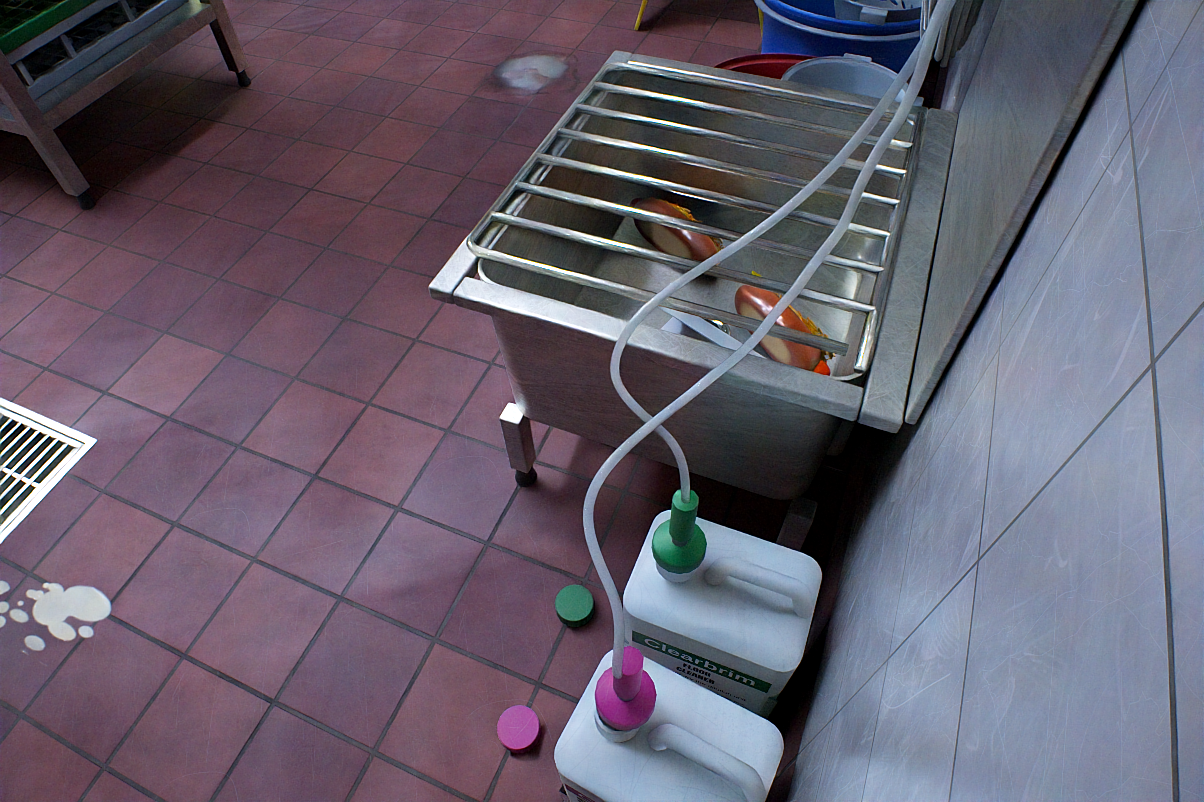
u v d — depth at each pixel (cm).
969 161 70.9
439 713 89.7
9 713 90.6
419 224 148.2
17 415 120.9
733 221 115.8
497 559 102.3
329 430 117.0
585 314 72.7
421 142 166.5
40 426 119.2
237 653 95.0
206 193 157.7
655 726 65.0
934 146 88.7
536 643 94.8
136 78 191.5
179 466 113.6
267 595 99.9
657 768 62.8
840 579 82.0
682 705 66.0
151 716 90.2
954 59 142.4
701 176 112.0
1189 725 16.1
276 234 148.0
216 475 112.3
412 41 197.2
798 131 100.5
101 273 142.7
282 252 144.4
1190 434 19.9
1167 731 16.8
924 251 77.0
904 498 59.5
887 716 43.1
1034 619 26.7
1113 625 20.9
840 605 75.8
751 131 103.3
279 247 145.4
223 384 123.7
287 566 102.5
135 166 165.5
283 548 104.3
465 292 75.2
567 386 86.1
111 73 150.3
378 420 117.9
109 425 119.0
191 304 136.2
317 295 136.4
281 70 190.3
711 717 65.3
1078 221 35.7
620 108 105.1
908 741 37.3
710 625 70.6
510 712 87.5
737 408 76.3
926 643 39.9
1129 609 20.3
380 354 126.7
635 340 70.4
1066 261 35.8
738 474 86.4
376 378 123.4
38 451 117.0
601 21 200.6
